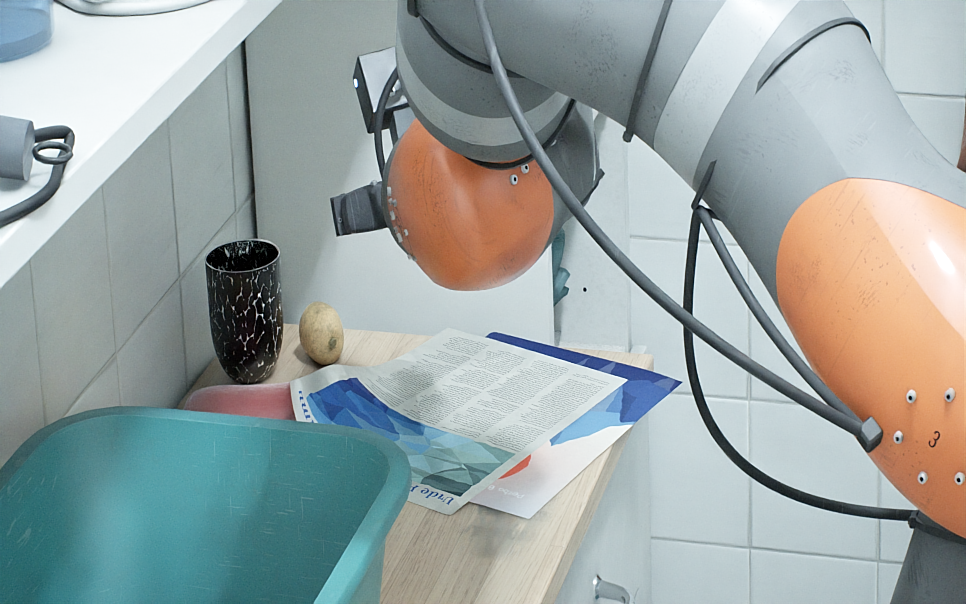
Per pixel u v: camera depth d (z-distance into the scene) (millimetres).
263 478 2036
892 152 1555
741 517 3002
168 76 1733
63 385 2242
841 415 1529
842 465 2947
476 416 2411
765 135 1586
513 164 1909
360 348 2553
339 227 2228
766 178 1587
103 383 2323
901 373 1516
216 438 2041
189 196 2496
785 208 1578
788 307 1590
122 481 2069
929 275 1516
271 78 2600
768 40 1592
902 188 1542
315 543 2033
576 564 2310
